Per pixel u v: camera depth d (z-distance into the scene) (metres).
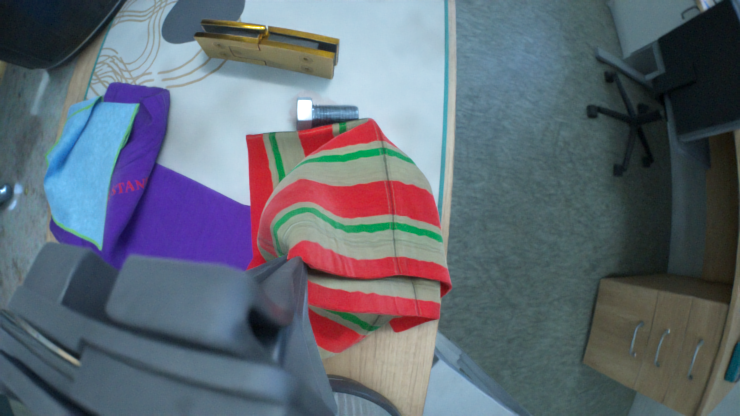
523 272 1.084
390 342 0.265
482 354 1.059
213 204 0.239
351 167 0.229
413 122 0.267
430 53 0.271
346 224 0.205
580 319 1.128
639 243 1.193
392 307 0.198
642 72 1.236
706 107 0.513
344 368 0.259
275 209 0.172
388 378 0.264
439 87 0.271
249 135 0.236
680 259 1.150
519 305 1.081
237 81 0.247
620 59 1.211
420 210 0.242
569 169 1.124
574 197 1.125
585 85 1.154
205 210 0.238
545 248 1.100
